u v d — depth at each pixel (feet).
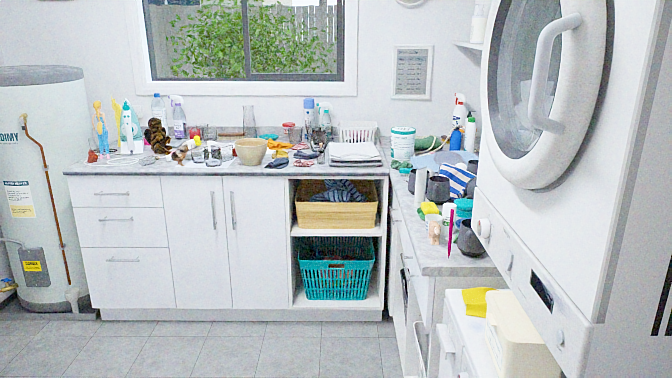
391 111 9.323
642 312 2.197
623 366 2.298
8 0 8.683
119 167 7.443
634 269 2.123
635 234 2.067
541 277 2.723
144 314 8.541
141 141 8.360
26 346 7.892
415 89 9.125
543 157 2.403
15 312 8.785
